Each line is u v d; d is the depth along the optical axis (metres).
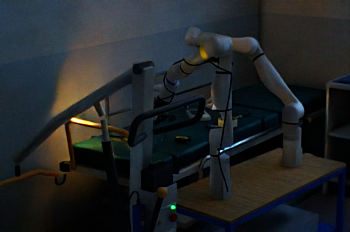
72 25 4.046
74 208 4.288
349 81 4.642
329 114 4.774
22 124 3.875
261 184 3.643
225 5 5.173
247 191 3.553
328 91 4.718
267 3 5.495
